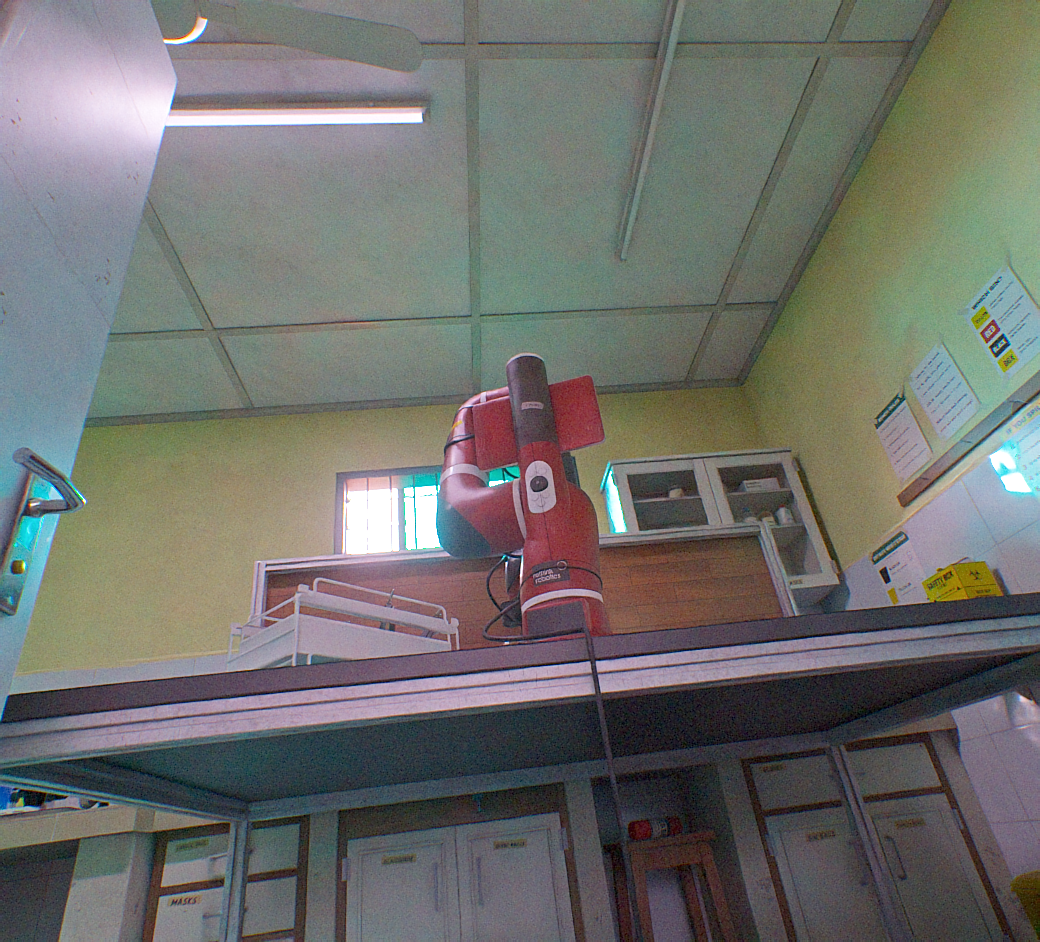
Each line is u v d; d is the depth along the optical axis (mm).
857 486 2800
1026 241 1910
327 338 3142
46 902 2380
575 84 2238
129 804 1287
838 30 2180
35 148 816
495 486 1267
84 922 1835
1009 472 2014
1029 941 2041
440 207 2593
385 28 1625
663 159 2528
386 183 2474
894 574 2583
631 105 2326
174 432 3446
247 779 1508
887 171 2466
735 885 2156
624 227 2727
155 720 859
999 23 1952
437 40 2067
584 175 2547
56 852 2216
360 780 1765
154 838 2050
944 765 2291
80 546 3092
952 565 2074
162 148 2257
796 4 2106
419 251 2766
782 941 2001
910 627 1002
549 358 3470
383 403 3578
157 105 1216
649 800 2659
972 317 2117
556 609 1011
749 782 2226
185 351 3099
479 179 2494
